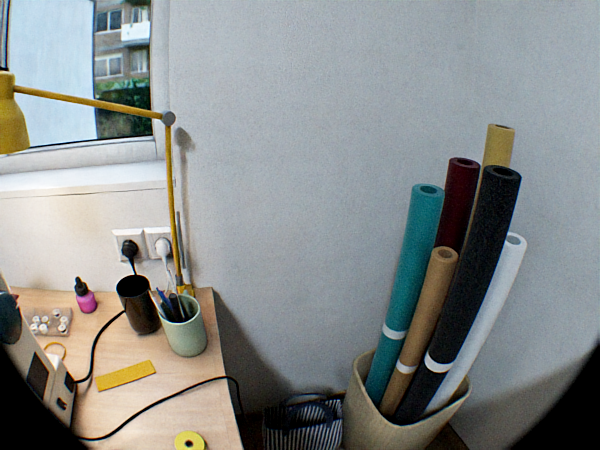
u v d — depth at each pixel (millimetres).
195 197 635
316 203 729
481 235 436
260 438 858
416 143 773
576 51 438
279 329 817
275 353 846
